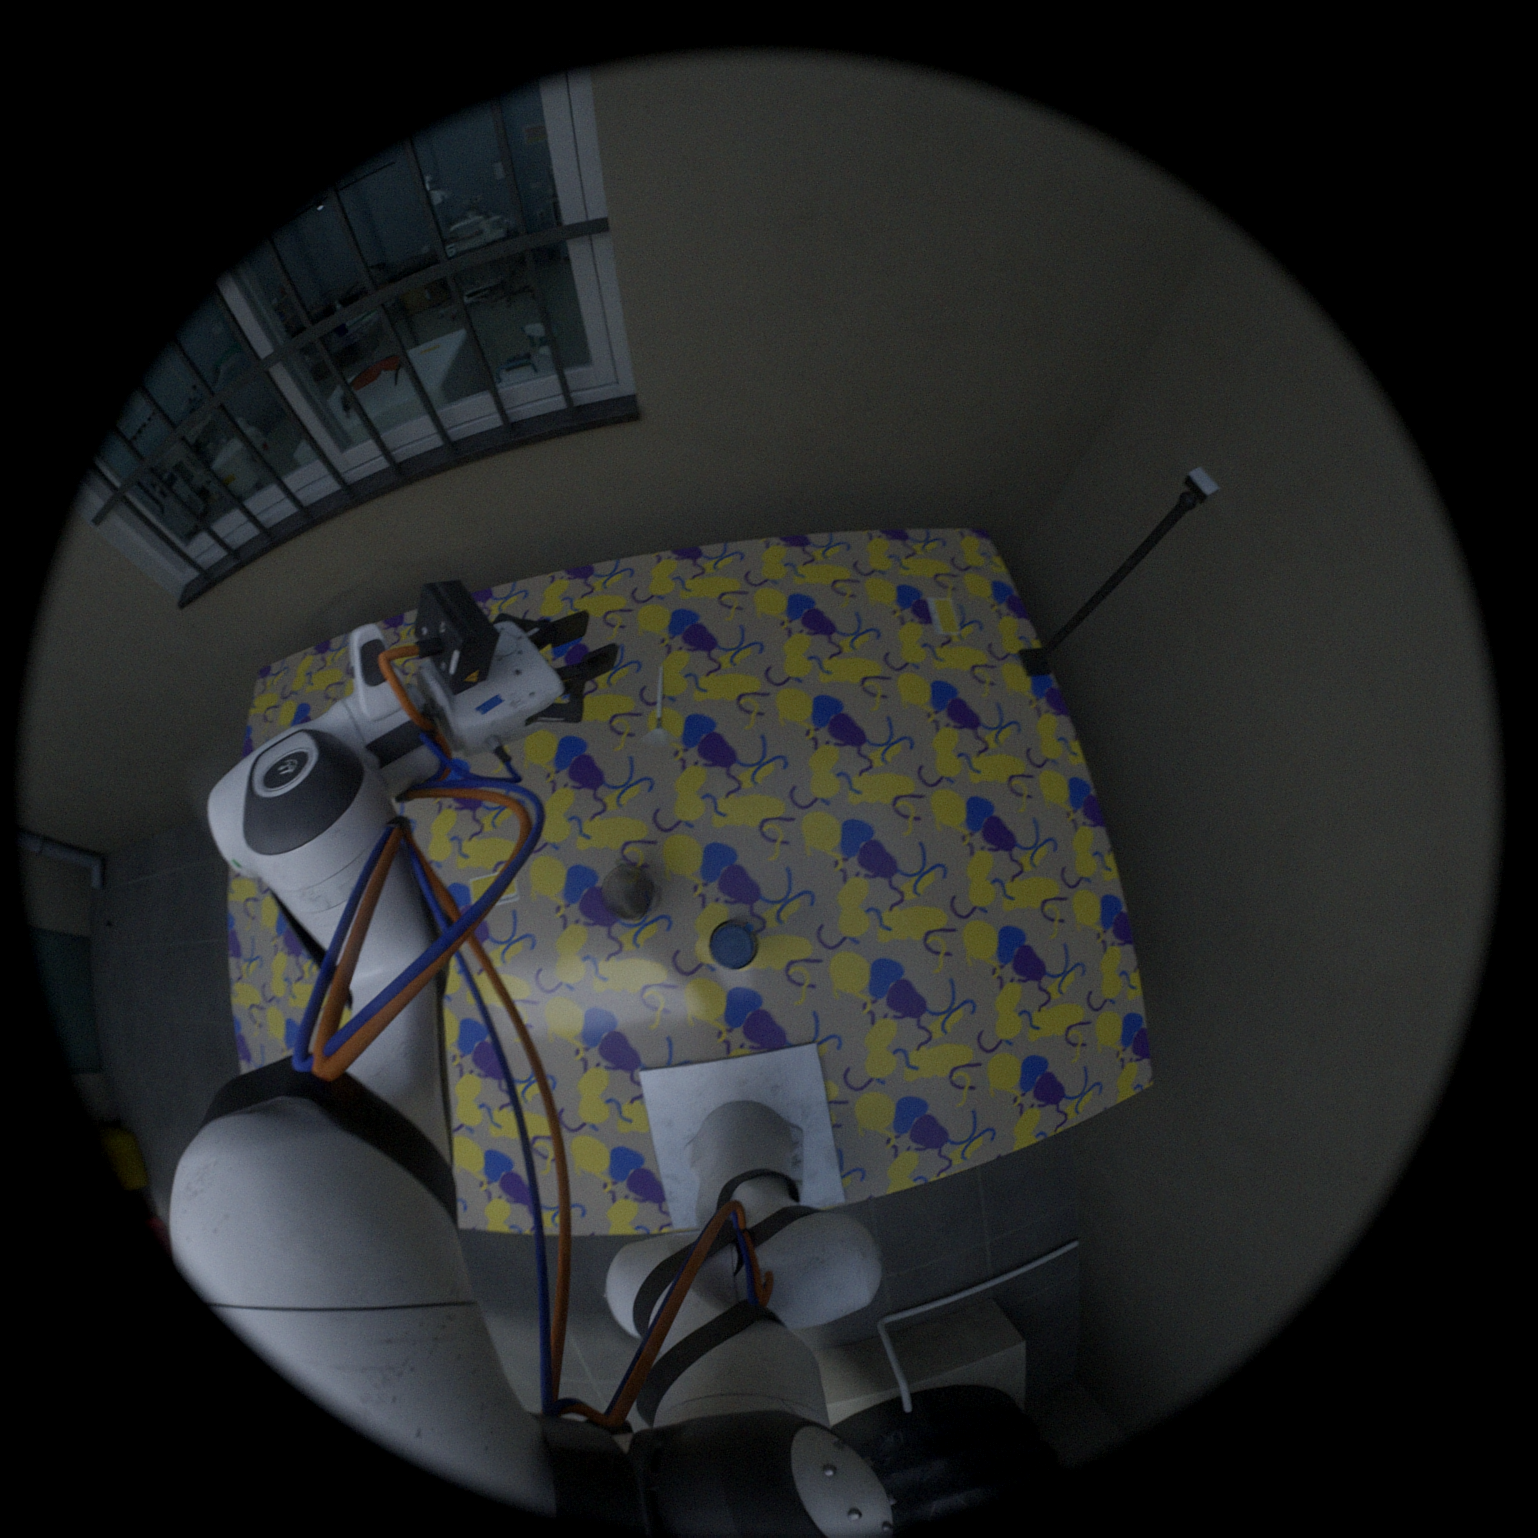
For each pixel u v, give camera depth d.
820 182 0.340
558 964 0.719
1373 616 0.346
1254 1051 0.649
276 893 0.200
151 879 1.434
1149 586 0.837
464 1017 0.686
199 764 1.182
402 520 0.748
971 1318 1.071
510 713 0.354
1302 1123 0.473
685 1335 0.213
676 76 0.156
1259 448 0.447
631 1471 0.051
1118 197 0.262
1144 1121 0.983
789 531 1.074
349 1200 0.079
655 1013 0.704
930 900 0.762
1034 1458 0.409
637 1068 0.679
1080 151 0.202
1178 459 0.636
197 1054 1.225
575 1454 0.052
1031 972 0.731
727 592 0.915
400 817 0.256
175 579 0.571
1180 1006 0.893
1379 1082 0.317
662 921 0.744
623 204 0.341
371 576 0.846
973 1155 0.644
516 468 0.738
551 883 0.754
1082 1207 1.220
